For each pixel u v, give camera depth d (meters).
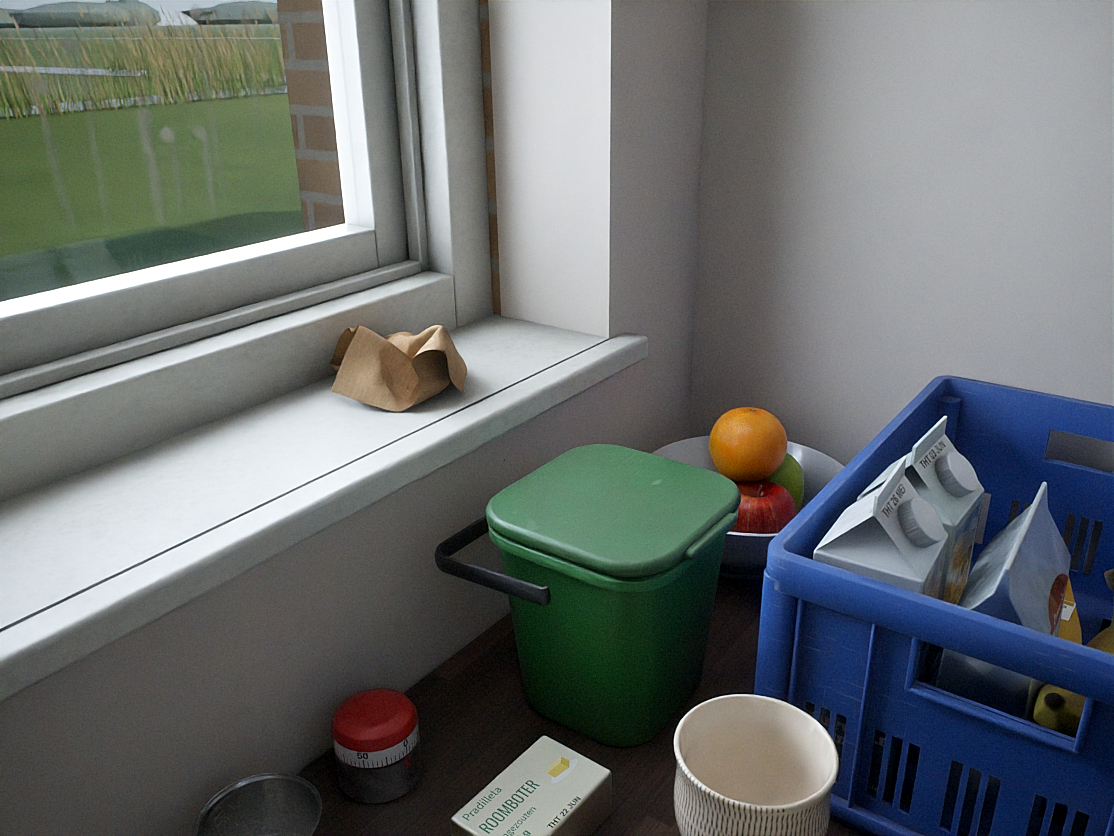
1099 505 0.849
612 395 0.977
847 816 0.640
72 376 0.696
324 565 0.693
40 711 0.535
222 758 0.654
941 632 0.553
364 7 0.863
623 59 0.859
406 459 0.697
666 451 1.026
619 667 0.685
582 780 0.643
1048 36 0.793
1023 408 0.861
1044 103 0.811
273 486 0.655
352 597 0.725
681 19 0.924
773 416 0.924
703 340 1.091
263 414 0.776
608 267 0.918
